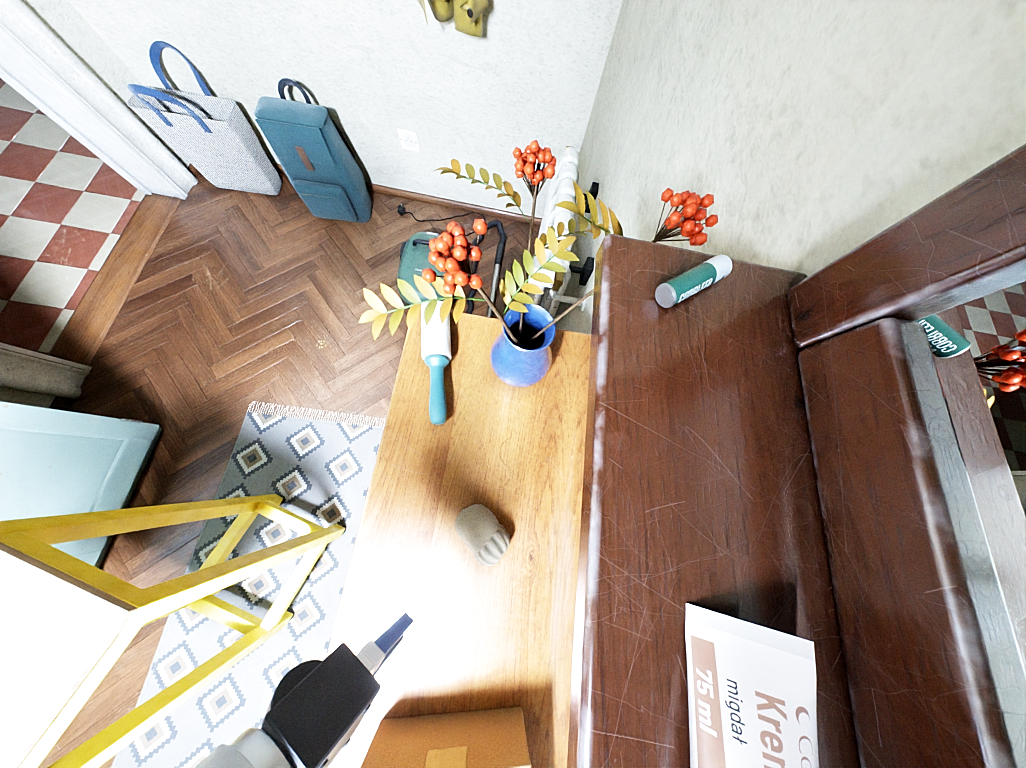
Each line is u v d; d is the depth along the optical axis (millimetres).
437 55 1036
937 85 149
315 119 1104
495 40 984
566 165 811
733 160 292
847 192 183
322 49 1055
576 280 964
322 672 212
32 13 924
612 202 684
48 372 1070
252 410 1215
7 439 761
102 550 1024
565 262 728
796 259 211
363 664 227
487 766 329
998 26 131
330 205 1362
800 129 222
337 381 1294
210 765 167
